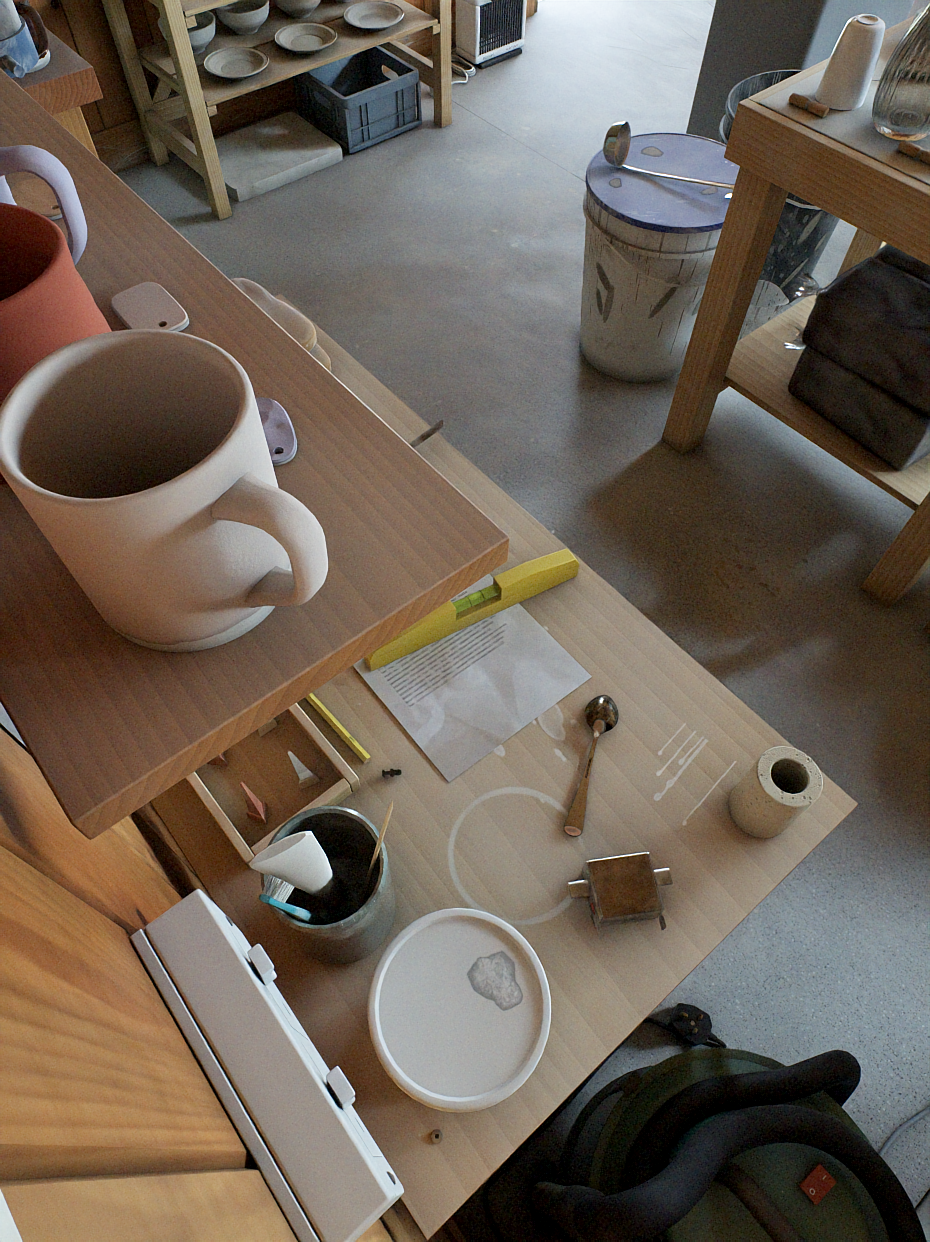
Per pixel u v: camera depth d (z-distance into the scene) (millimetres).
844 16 2042
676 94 2894
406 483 372
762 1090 881
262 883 549
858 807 1470
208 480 260
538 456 1945
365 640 332
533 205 2523
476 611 776
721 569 1761
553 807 692
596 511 1851
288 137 2666
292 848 448
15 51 920
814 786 622
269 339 427
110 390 305
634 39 3124
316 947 574
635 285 1844
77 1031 220
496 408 2035
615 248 1802
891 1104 1222
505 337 2183
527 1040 522
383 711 742
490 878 660
